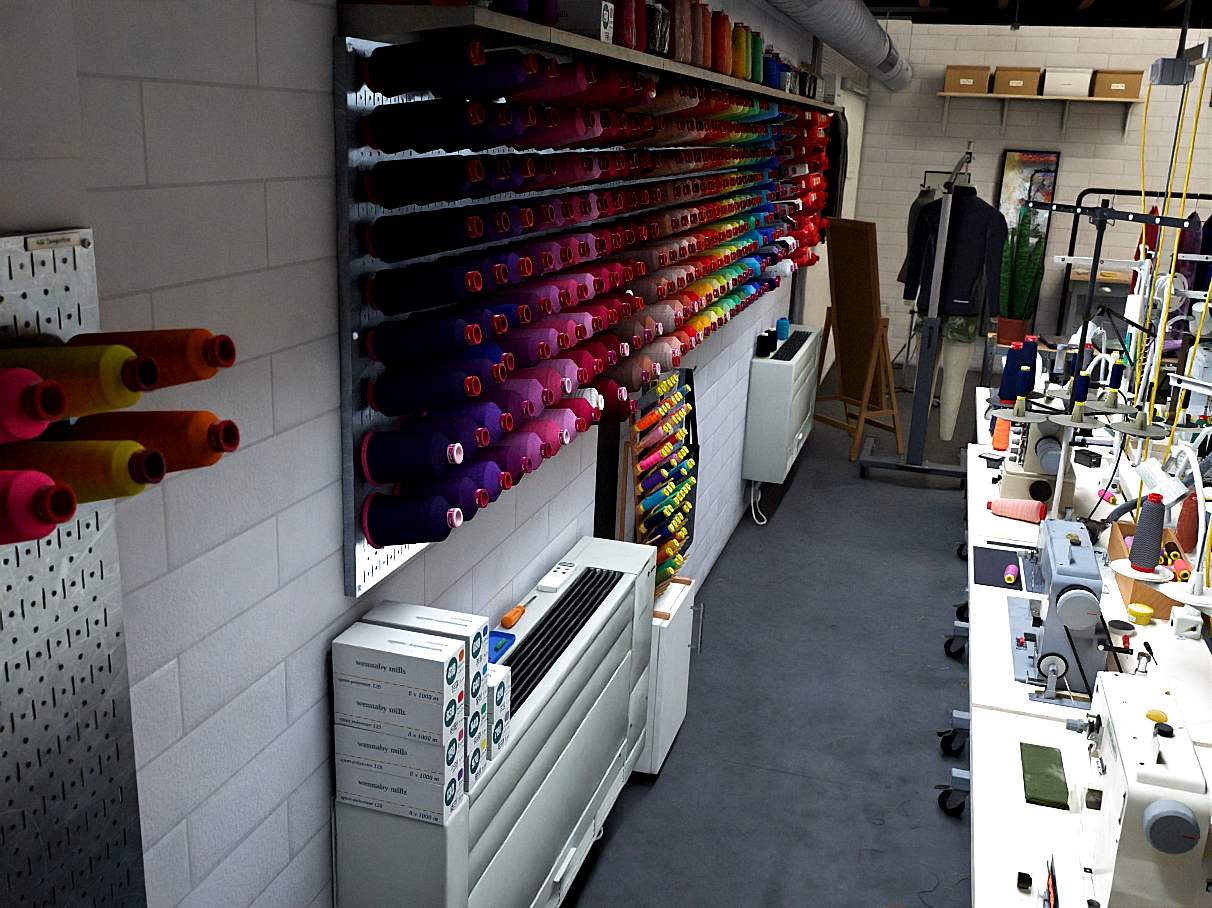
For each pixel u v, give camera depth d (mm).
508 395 1950
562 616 2478
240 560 1464
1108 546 3136
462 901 1838
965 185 6054
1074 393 3106
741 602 4626
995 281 5987
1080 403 2964
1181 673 2453
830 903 2837
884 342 6588
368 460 1687
